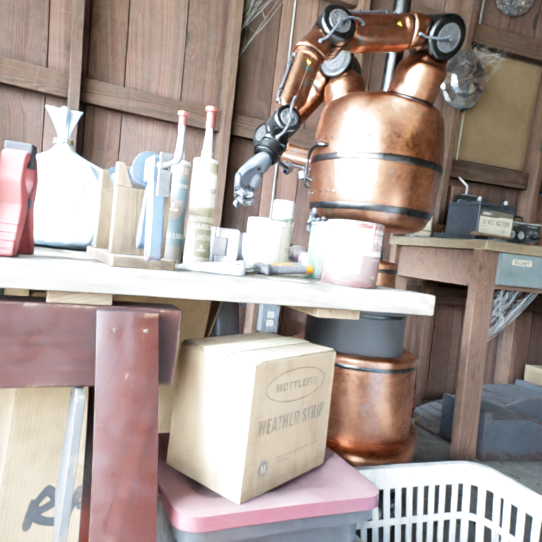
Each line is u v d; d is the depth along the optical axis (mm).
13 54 1984
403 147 1411
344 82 1622
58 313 735
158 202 765
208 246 1004
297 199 2472
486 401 2456
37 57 2013
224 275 871
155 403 747
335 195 1465
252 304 2341
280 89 1203
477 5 2656
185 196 1065
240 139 2339
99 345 728
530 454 2256
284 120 1167
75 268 732
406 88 1418
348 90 1614
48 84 1989
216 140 2277
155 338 757
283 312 2491
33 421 968
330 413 1447
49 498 998
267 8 2342
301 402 886
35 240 1094
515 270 2097
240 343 902
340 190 1453
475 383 2086
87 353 753
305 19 2413
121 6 2111
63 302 741
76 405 723
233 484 795
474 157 2844
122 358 737
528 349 3118
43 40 2017
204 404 841
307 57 1236
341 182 1449
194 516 746
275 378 820
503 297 2952
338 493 861
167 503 787
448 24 1368
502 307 2955
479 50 2800
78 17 1972
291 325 2514
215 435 822
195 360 860
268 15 2346
